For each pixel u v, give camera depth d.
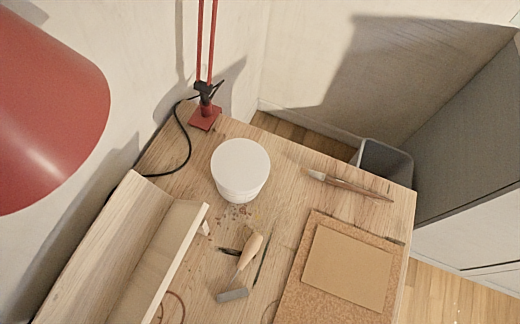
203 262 0.422
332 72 1.121
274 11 0.987
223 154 0.424
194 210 0.379
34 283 0.344
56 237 0.363
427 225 0.827
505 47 0.719
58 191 0.337
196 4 0.483
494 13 0.677
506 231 0.686
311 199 0.489
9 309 0.307
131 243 0.383
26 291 0.332
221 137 0.534
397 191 0.512
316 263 0.431
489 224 0.694
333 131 1.429
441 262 1.052
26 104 0.125
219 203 0.471
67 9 0.247
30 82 0.126
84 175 0.378
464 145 0.784
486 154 0.669
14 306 0.315
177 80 0.538
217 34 0.631
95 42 0.302
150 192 0.409
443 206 0.778
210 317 0.386
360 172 0.525
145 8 0.359
